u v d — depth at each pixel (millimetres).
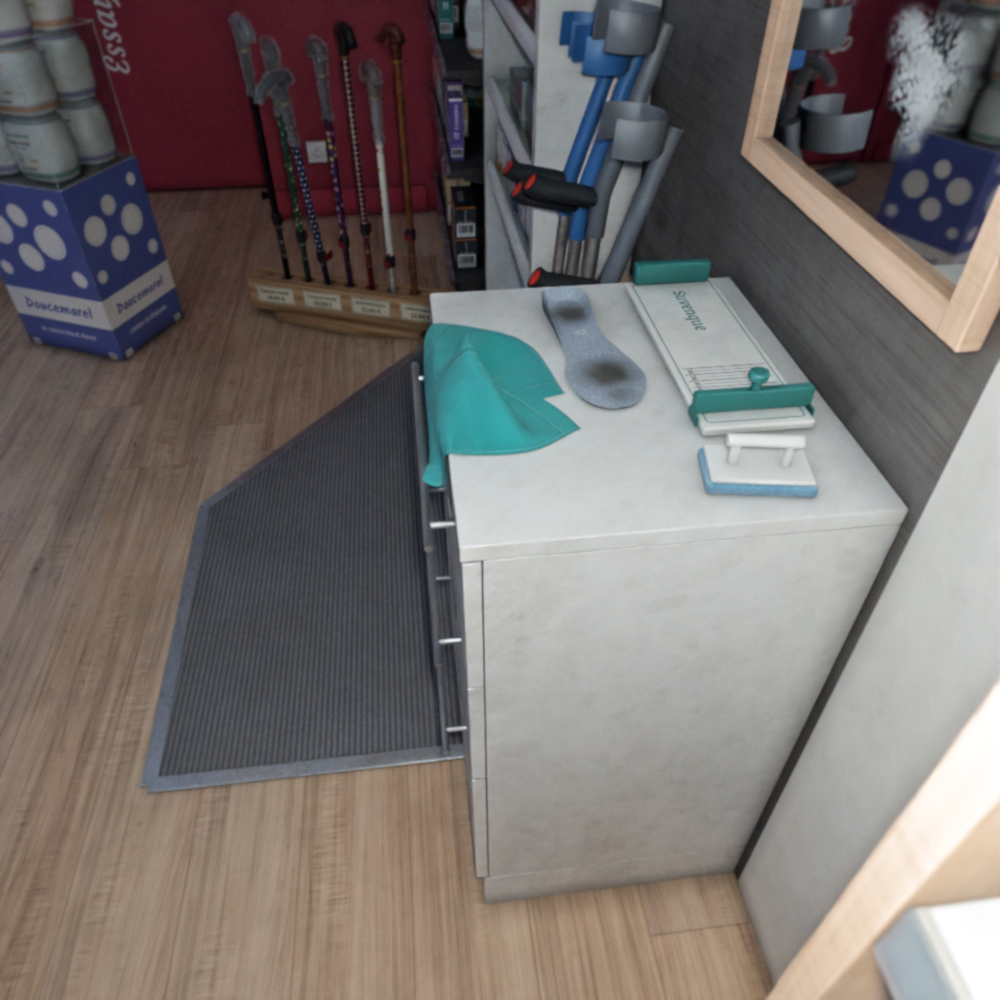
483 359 918
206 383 2374
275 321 2665
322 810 1356
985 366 621
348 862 1289
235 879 1268
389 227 2417
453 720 1487
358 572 1777
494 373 905
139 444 2143
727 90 1062
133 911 1231
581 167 1355
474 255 2574
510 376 901
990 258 574
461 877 1271
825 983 315
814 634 851
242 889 1256
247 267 2983
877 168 721
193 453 2114
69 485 2012
